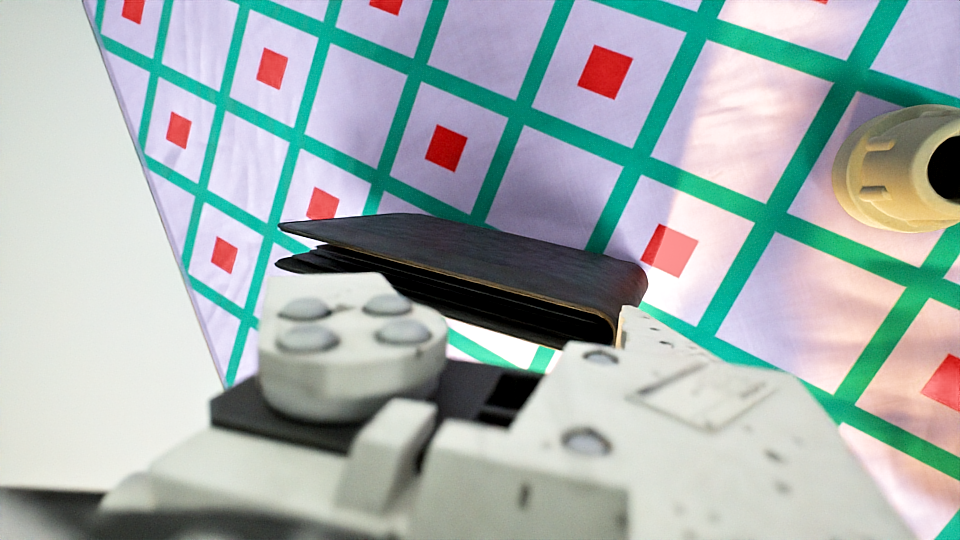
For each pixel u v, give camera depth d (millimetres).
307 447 51
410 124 244
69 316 254
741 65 191
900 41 173
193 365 302
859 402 193
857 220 185
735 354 206
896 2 172
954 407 182
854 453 53
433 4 231
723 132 196
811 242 191
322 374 51
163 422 277
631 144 209
